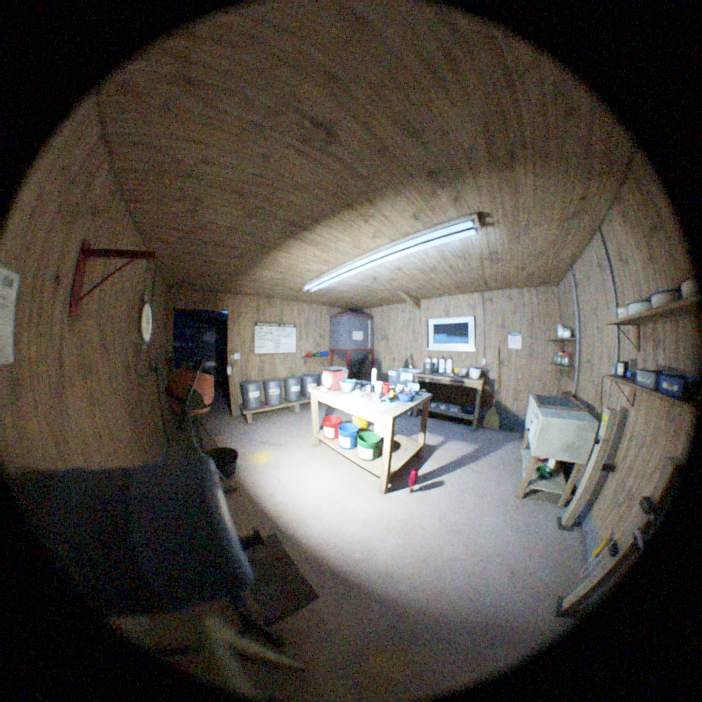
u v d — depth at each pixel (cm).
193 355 521.7
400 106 33.5
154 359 160.8
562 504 56.8
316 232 136.4
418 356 365.8
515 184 54.6
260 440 226.3
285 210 105.0
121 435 66.7
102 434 46.7
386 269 215.0
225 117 31.7
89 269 37.5
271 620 22.2
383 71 19.4
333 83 25.4
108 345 64.3
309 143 54.3
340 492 138.8
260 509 109.8
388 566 65.2
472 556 57.4
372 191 88.6
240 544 38.3
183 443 180.7
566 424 71.3
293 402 338.6
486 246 128.9
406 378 325.2
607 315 56.6
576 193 34.5
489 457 158.9
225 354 601.6
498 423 217.6
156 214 72.8
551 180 38.6
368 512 113.9
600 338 68.5
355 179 79.3
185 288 232.7
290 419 309.3
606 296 54.9
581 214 44.6
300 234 138.1
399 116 38.3
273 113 35.9
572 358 126.5
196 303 249.3
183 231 102.1
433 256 168.5
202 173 57.5
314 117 40.6
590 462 43.9
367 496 132.7
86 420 36.2
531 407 125.4
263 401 334.5
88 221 26.1
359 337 416.9
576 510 38.4
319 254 177.6
